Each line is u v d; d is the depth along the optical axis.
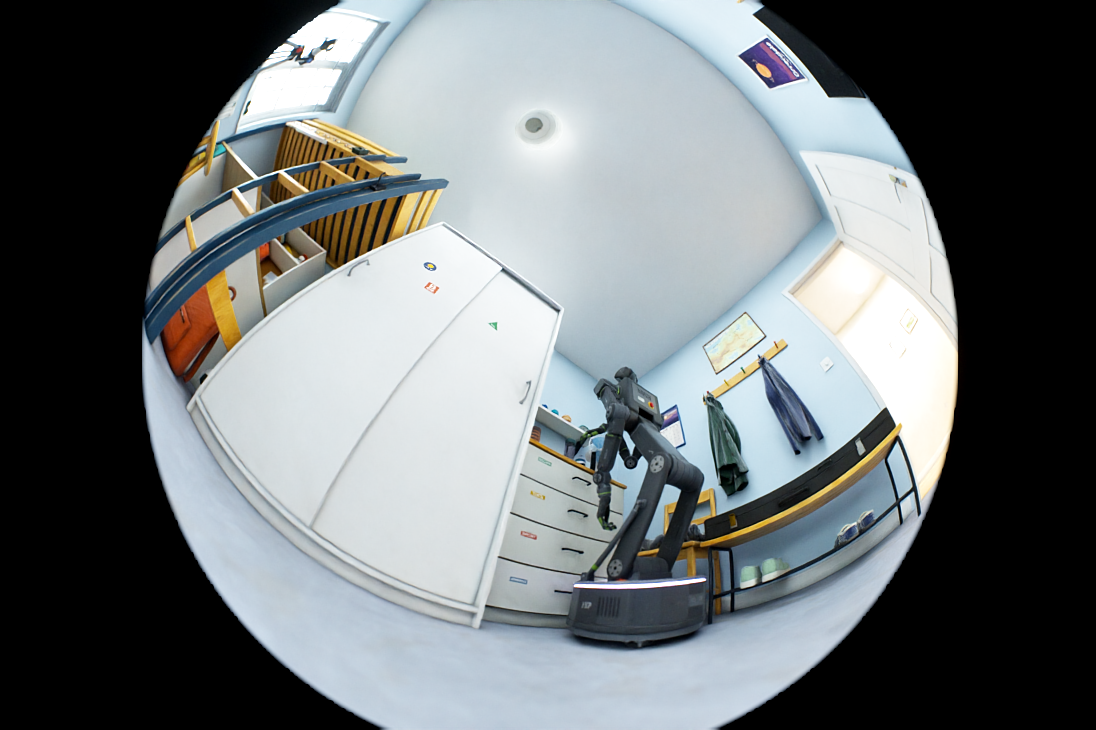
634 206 1.745
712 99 0.970
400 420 0.778
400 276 1.120
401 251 1.223
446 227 1.662
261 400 0.415
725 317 2.071
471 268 1.554
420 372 0.944
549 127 1.201
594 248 2.030
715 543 0.745
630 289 2.195
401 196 1.138
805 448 0.863
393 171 1.043
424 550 0.555
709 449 1.514
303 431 0.493
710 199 1.543
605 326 2.475
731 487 1.138
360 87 0.991
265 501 0.283
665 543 0.794
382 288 1.004
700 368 2.053
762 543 0.759
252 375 0.414
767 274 1.758
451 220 2.041
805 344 1.158
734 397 1.565
